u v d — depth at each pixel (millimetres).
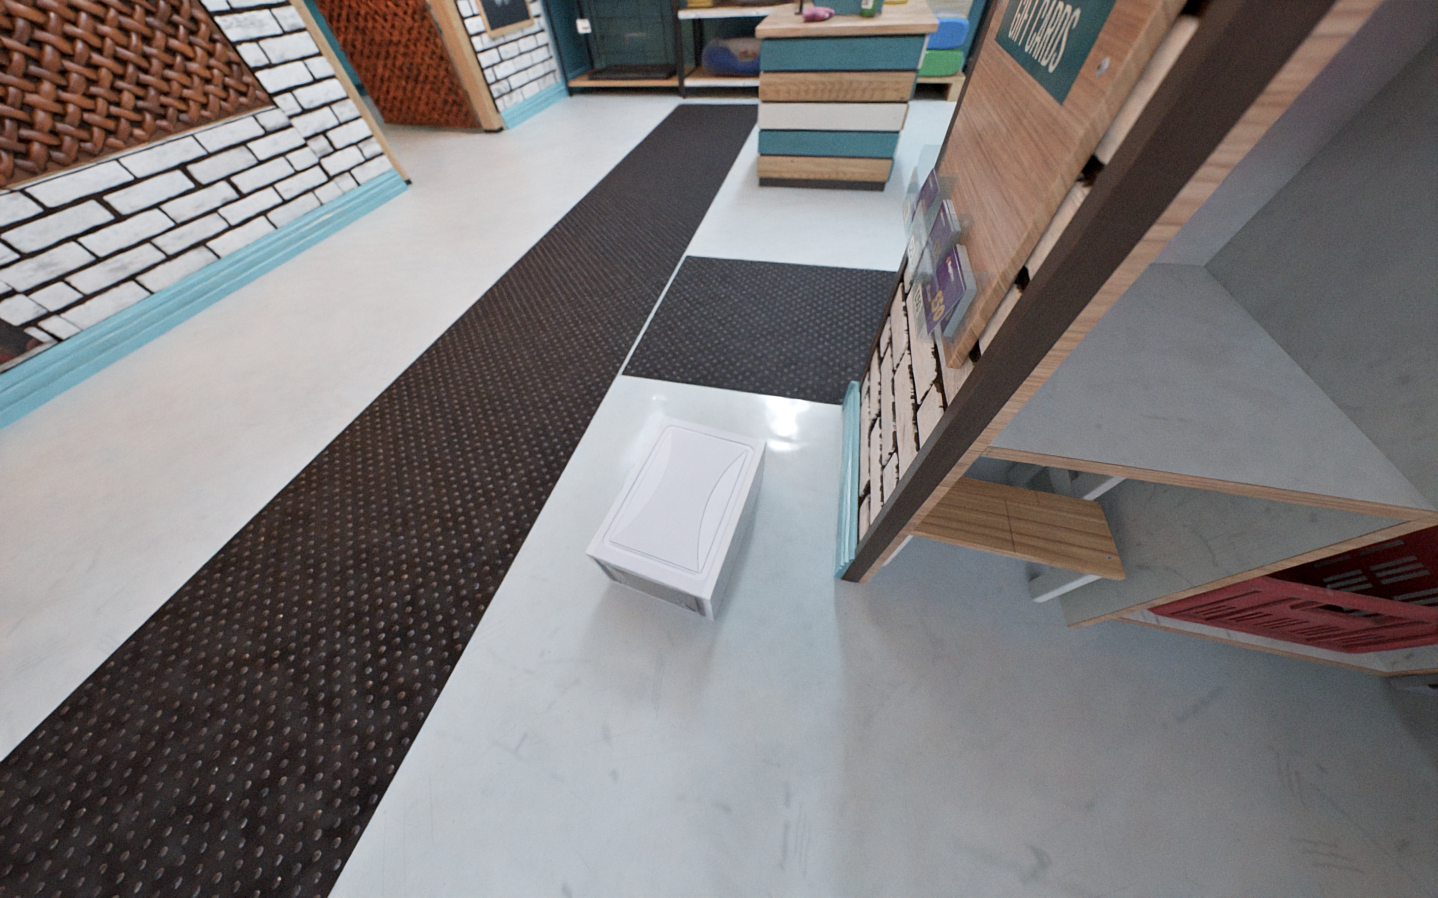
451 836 616
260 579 885
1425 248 386
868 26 1529
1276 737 641
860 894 559
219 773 675
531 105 3128
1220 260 579
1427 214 388
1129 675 702
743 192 2061
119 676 776
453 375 1278
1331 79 439
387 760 675
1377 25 406
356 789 653
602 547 720
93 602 873
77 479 1090
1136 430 423
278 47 1701
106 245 1367
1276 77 184
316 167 1893
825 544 876
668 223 1876
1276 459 393
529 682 739
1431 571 552
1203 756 631
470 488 1008
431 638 792
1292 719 654
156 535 970
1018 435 426
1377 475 378
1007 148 348
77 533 984
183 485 1060
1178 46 202
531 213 2025
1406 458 377
